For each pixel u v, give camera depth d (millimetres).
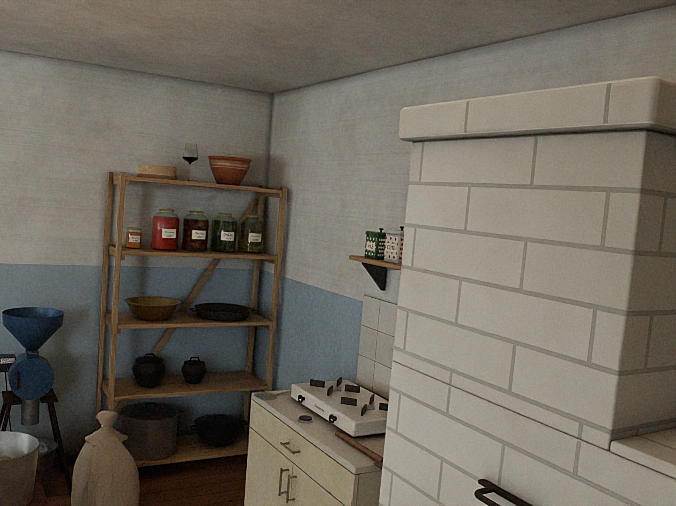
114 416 3234
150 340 4050
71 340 3808
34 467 2760
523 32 2363
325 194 3662
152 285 4020
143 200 3936
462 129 1034
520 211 951
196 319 3900
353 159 3423
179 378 4059
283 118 4150
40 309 3508
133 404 3962
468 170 1049
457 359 1057
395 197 3095
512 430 950
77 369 3843
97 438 3190
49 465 3400
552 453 886
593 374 834
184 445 4033
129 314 3874
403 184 3044
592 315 839
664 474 747
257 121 4253
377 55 2940
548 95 886
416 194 1163
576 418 854
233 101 4155
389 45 2737
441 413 1086
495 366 984
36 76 3559
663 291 833
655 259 816
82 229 3774
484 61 2604
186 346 4174
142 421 3729
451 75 2775
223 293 4264
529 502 917
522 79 2428
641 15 2004
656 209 806
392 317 3072
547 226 907
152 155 3933
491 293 997
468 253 1043
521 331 942
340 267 3501
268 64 3341
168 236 3753
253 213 4310
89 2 2422
